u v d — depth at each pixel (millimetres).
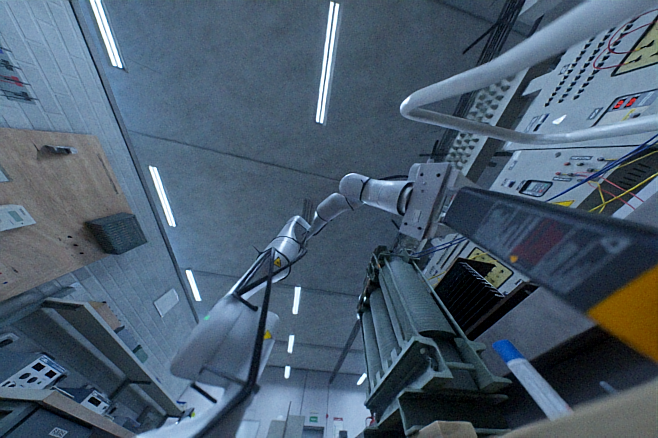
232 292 212
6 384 779
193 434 121
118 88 2418
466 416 300
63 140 973
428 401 310
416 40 2169
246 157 2896
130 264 1479
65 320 1152
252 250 3946
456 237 1481
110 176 1206
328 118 2605
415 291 461
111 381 1519
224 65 2292
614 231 90
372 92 2441
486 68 178
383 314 561
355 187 369
